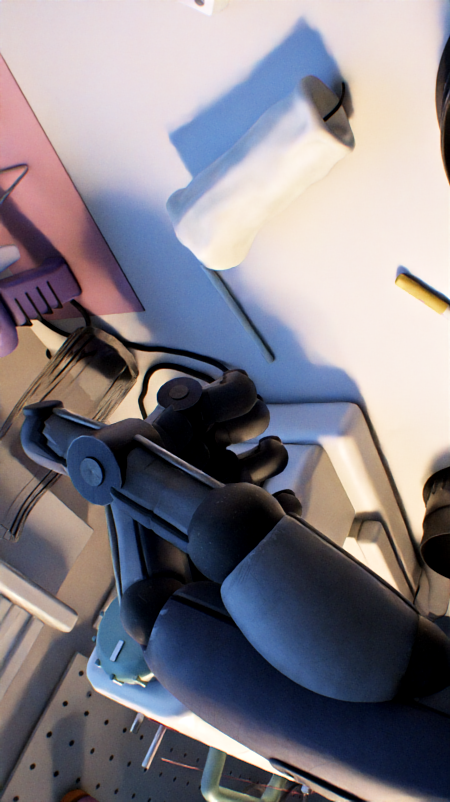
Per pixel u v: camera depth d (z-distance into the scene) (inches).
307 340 15.43
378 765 3.44
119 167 12.56
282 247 12.99
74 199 13.86
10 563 20.64
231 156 9.94
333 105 9.28
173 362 18.77
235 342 16.68
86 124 11.74
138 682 12.03
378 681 3.56
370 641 3.60
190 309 16.16
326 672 3.58
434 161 9.74
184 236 11.09
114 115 11.31
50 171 13.26
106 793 25.12
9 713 21.24
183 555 5.72
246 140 9.63
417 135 9.43
